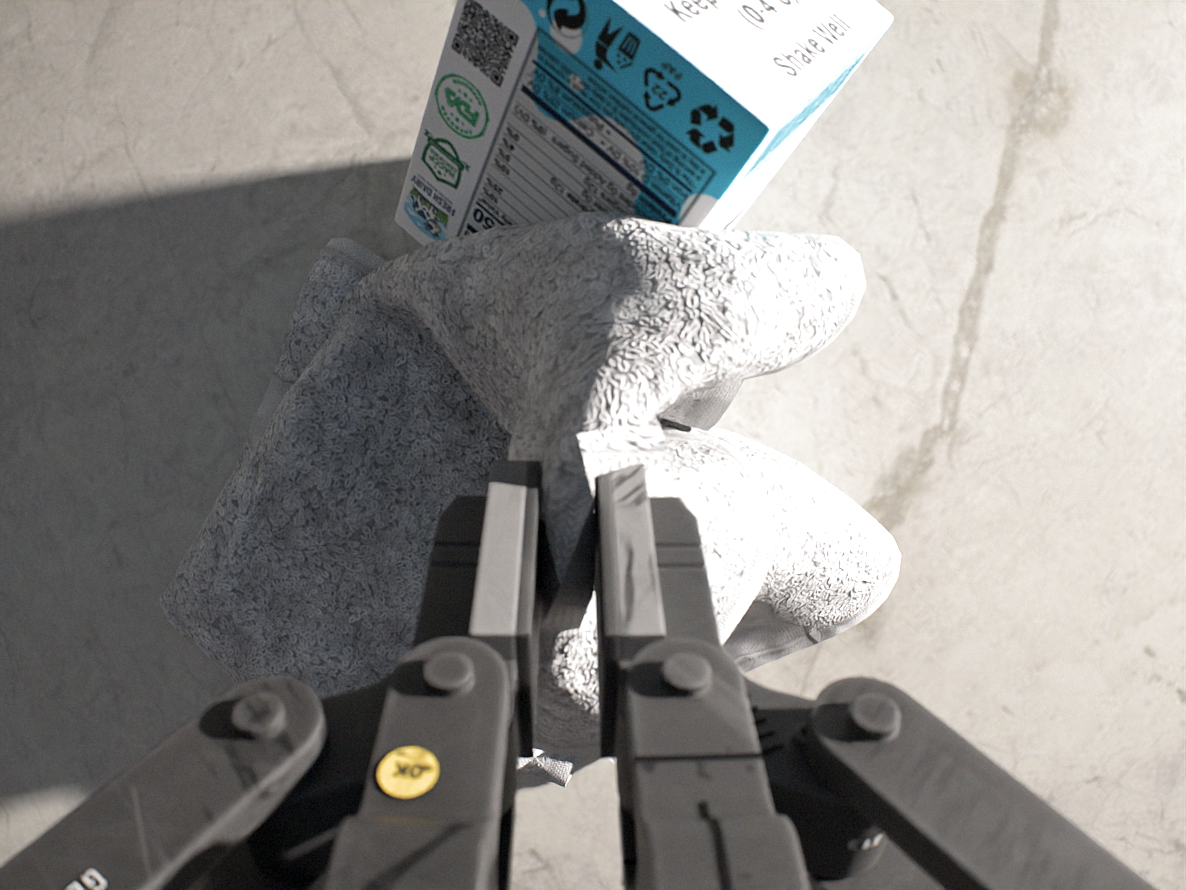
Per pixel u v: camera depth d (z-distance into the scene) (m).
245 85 0.244
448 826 0.068
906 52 0.233
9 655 0.256
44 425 0.252
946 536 0.237
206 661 0.252
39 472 0.253
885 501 0.238
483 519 0.117
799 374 0.238
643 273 0.138
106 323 0.250
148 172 0.247
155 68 0.246
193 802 0.073
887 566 0.220
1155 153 0.229
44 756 0.257
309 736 0.080
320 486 0.215
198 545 0.224
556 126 0.153
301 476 0.213
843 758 0.079
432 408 0.221
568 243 0.148
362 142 0.243
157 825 0.071
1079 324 0.233
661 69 0.133
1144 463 0.233
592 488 0.116
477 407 0.222
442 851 0.065
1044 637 0.237
